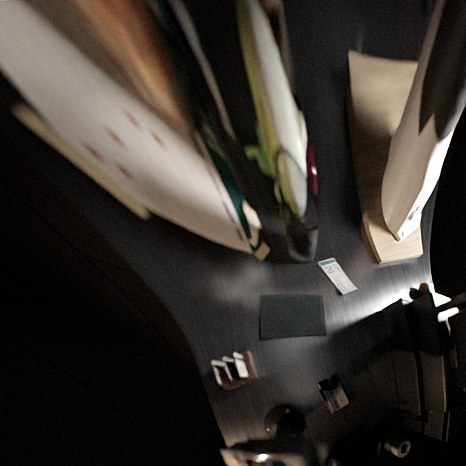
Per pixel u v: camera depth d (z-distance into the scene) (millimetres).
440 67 320
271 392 363
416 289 547
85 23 240
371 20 383
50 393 748
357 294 432
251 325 320
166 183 255
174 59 256
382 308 476
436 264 1500
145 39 243
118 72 249
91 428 784
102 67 246
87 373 761
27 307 724
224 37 288
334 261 383
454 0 307
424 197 424
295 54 326
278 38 316
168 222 254
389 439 545
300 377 390
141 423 823
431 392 418
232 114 287
